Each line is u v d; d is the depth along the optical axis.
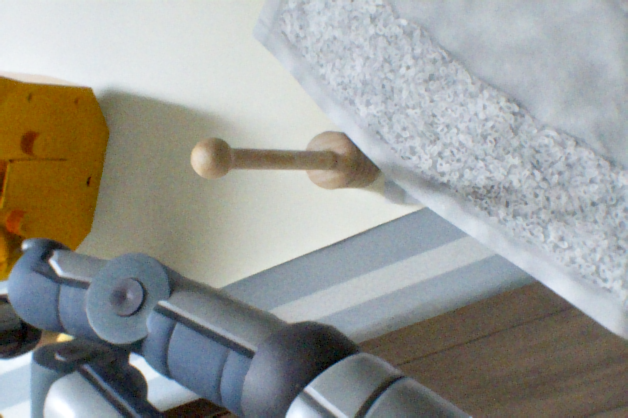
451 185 0.428
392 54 0.428
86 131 0.507
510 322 1.344
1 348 0.416
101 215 0.525
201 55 0.500
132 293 0.226
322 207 0.479
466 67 0.413
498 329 1.351
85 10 0.525
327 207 0.478
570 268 0.421
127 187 0.519
